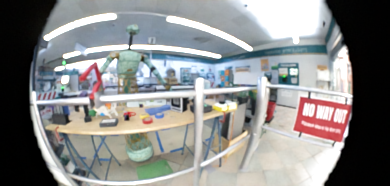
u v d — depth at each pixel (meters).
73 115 0.334
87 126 0.289
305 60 1.898
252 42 3.919
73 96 0.892
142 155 0.858
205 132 1.684
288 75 2.424
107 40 2.917
